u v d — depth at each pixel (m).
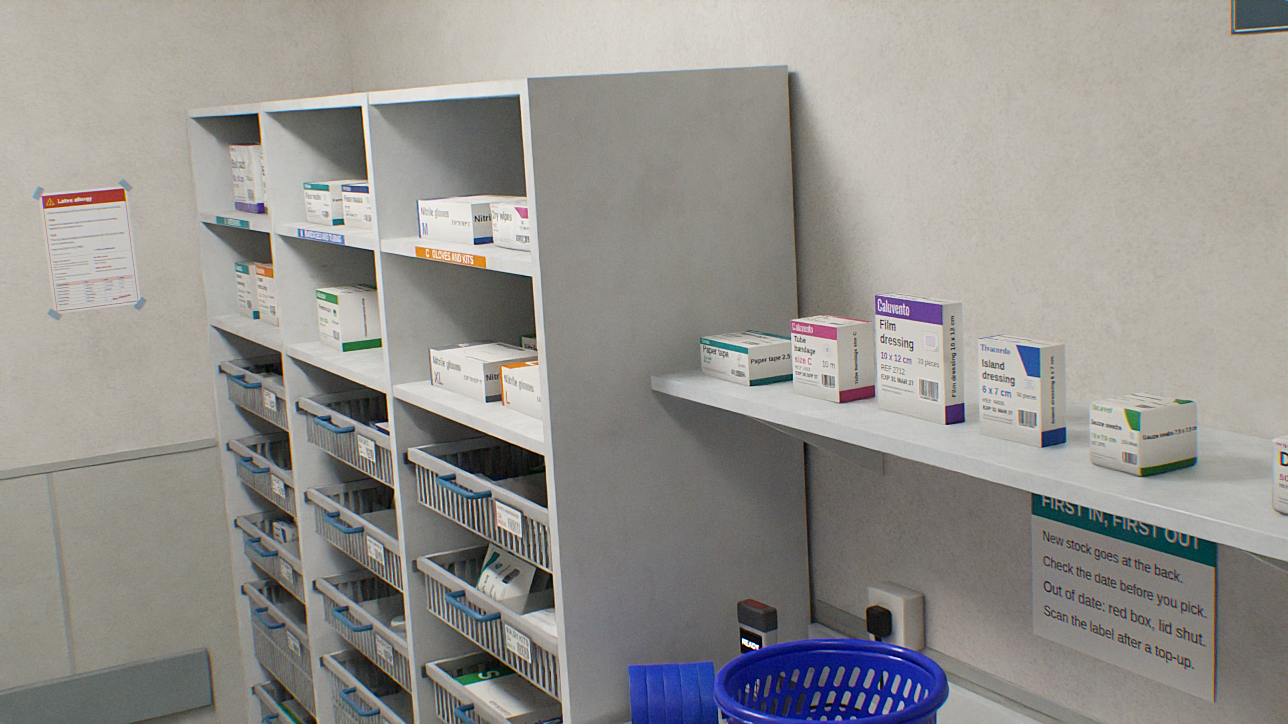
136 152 3.937
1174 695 1.882
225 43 4.013
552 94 2.211
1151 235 1.822
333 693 3.541
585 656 2.342
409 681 3.052
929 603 2.279
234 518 4.116
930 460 1.769
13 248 3.823
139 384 4.006
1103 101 1.860
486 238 2.601
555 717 2.764
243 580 4.147
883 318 1.953
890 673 1.873
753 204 2.394
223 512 4.149
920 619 2.285
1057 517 2.014
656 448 2.360
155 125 3.952
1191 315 1.785
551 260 2.240
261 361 4.068
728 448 2.423
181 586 4.117
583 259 2.265
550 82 2.208
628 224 2.294
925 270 2.190
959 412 1.876
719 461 2.417
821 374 2.059
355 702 3.403
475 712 2.731
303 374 3.469
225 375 4.062
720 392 2.156
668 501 2.381
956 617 2.228
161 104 3.953
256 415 4.113
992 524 2.134
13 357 3.852
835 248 2.369
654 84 2.288
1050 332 1.988
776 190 2.411
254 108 3.420
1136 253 1.845
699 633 2.436
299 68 4.112
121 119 3.911
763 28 2.462
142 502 4.043
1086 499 1.560
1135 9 1.799
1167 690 1.891
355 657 3.567
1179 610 1.852
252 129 4.023
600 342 2.293
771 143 2.397
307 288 3.451
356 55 4.125
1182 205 1.776
